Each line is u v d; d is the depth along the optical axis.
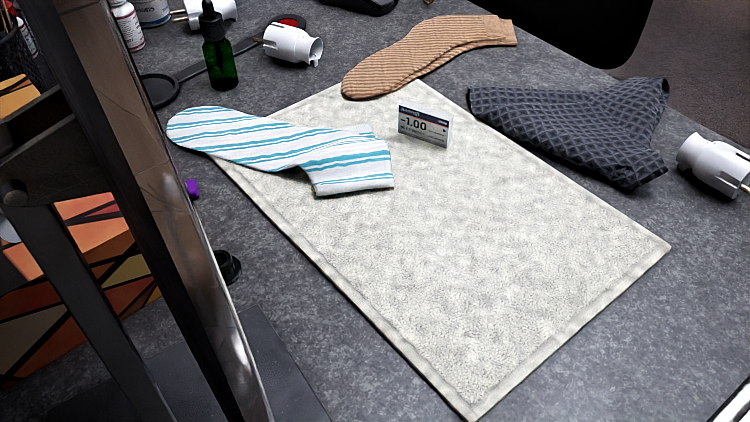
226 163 0.530
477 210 0.488
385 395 0.381
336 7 0.734
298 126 0.563
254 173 0.521
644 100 0.560
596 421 0.368
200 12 0.676
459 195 0.500
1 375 0.377
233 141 0.547
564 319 0.415
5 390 0.385
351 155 0.508
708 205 0.496
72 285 0.218
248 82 0.624
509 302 0.425
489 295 0.429
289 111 0.582
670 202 0.499
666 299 0.431
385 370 0.393
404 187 0.507
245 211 0.495
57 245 0.204
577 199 0.496
